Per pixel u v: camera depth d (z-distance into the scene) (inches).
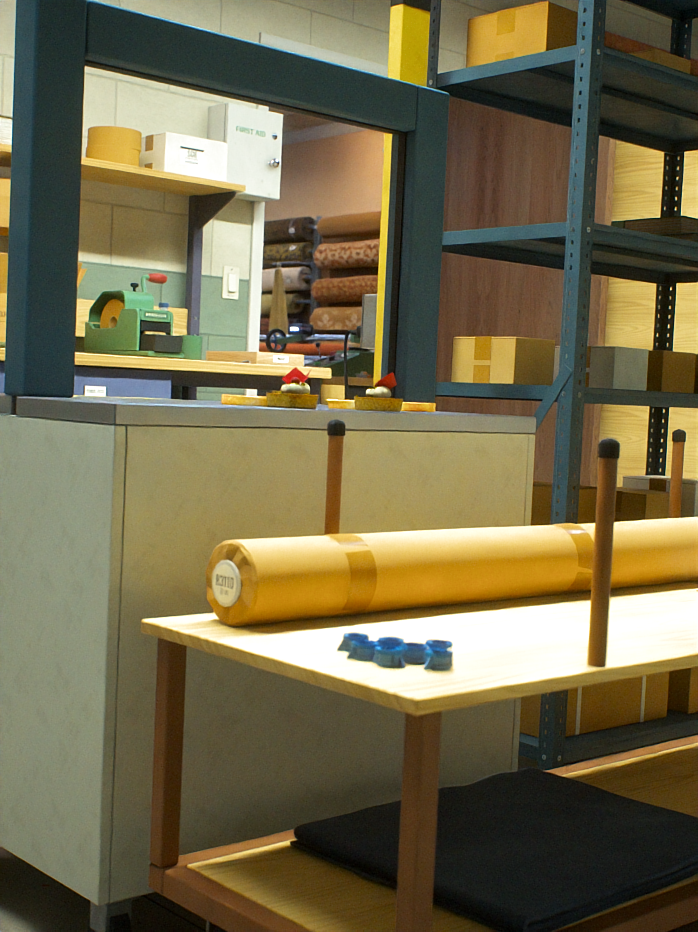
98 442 71.81
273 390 174.88
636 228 126.58
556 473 103.51
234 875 68.41
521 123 198.50
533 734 108.15
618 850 72.00
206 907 65.81
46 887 85.89
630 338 191.12
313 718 81.30
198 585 74.93
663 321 138.92
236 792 77.79
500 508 91.10
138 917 81.75
